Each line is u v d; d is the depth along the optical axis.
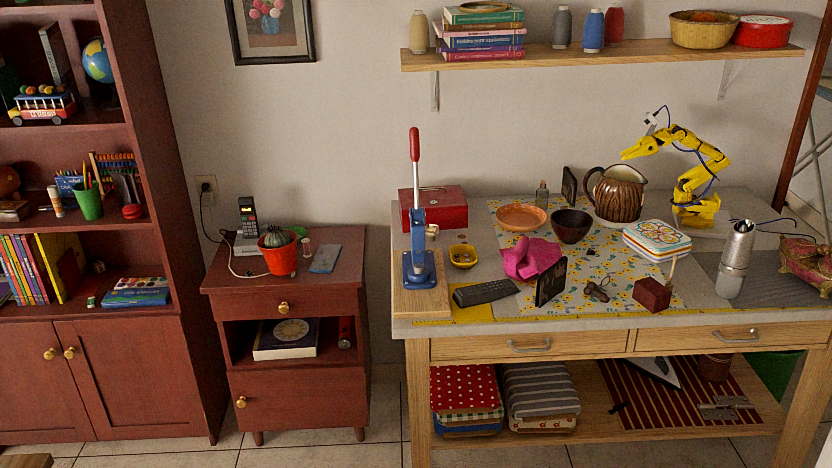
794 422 1.768
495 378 1.861
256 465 2.153
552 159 2.058
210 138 1.986
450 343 1.569
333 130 1.986
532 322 1.506
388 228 2.164
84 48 1.707
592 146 2.040
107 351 2.000
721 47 1.752
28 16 1.773
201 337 2.127
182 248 1.981
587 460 2.129
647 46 1.788
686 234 1.835
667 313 1.520
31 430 2.149
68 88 1.746
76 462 2.188
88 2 1.538
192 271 2.065
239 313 1.886
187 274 2.017
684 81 1.945
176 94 1.914
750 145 2.057
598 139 2.029
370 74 1.903
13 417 2.124
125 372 2.044
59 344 1.971
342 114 1.961
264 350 2.009
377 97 1.939
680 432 1.838
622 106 1.978
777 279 1.627
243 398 2.043
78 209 1.898
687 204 1.837
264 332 2.090
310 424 2.118
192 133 1.976
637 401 1.950
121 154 1.904
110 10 1.549
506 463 2.129
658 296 1.498
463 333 1.509
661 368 2.023
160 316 1.933
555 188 2.110
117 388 2.076
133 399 2.102
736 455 2.129
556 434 1.846
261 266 1.915
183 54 1.857
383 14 1.820
